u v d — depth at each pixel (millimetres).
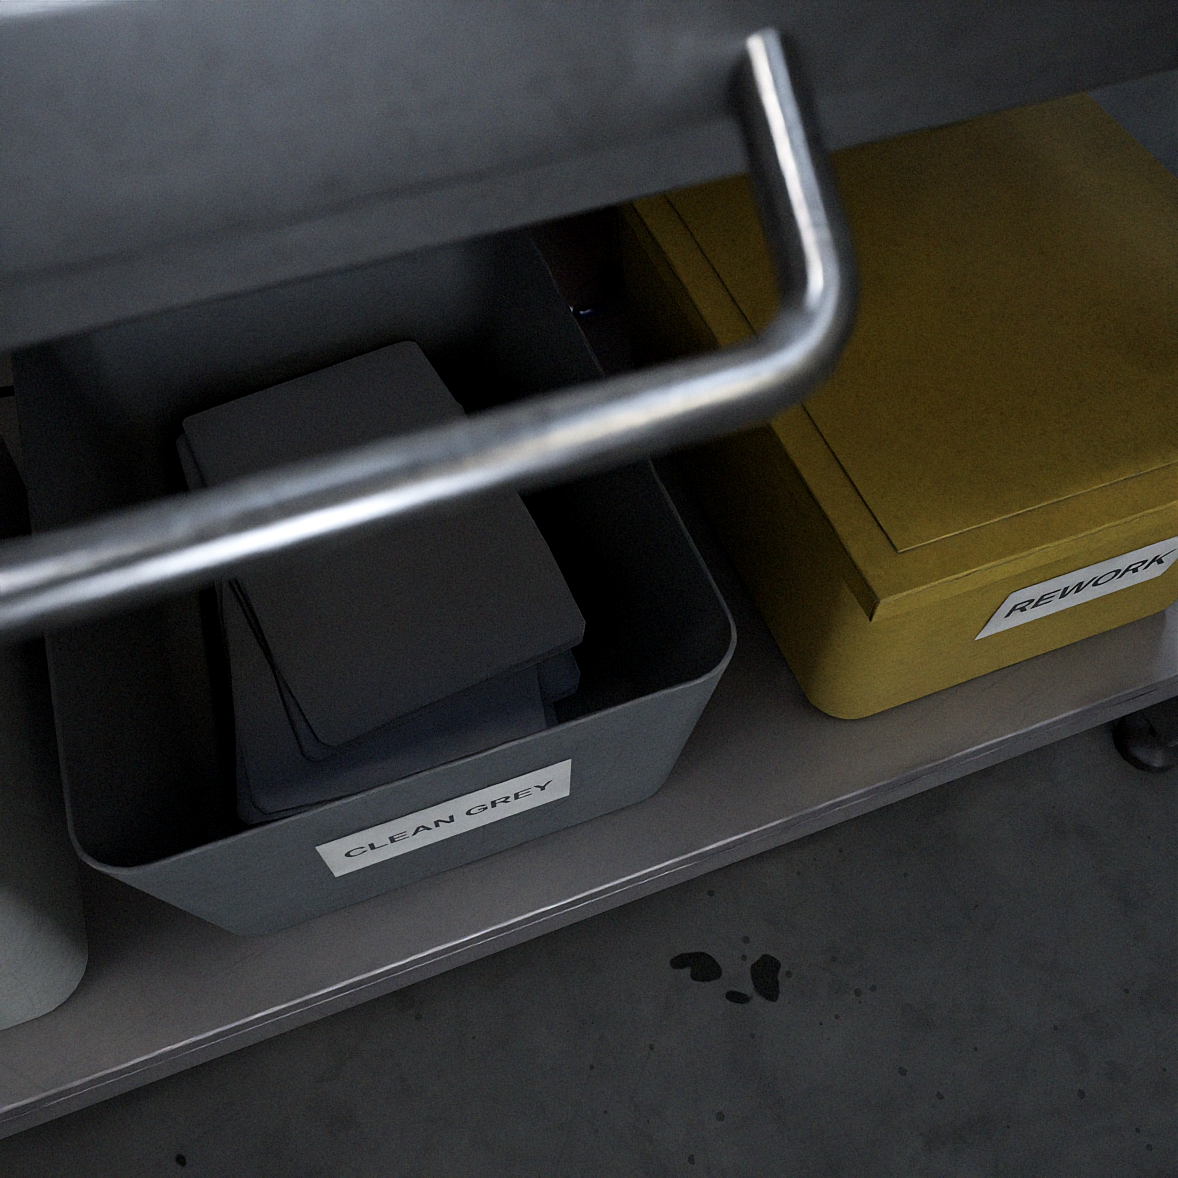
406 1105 676
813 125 158
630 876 553
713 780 581
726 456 583
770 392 157
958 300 528
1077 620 582
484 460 148
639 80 155
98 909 542
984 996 714
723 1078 686
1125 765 804
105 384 650
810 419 488
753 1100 679
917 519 456
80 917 525
